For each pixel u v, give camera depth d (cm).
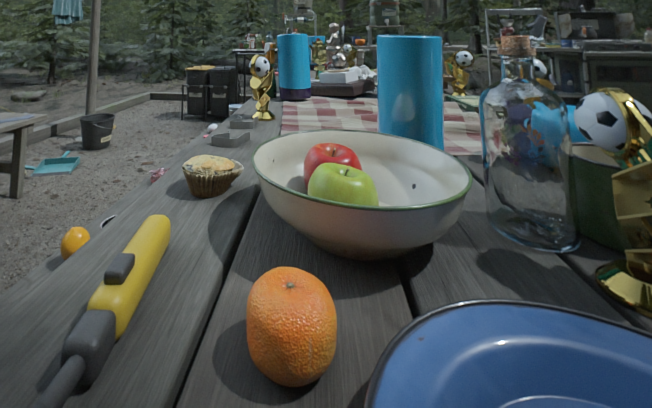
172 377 20.5
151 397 19.2
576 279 28.5
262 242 33.7
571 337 19.9
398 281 28.4
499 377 18.6
